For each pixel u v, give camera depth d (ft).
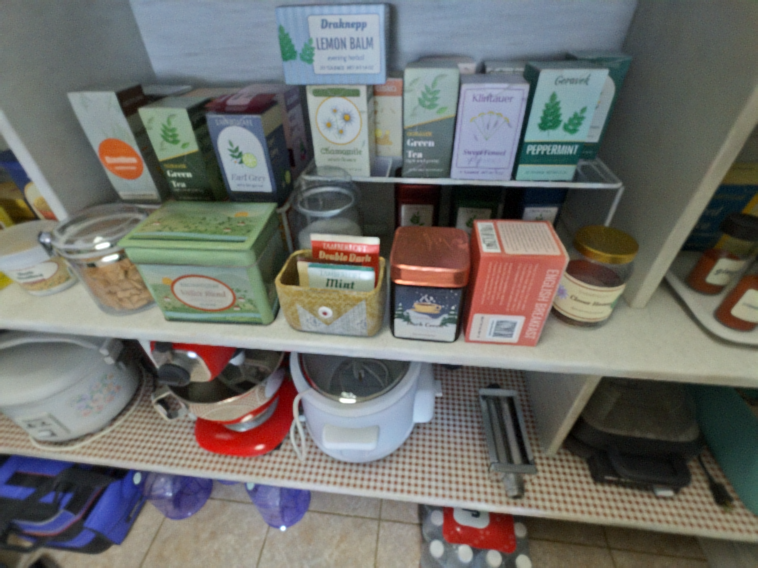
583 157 1.758
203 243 1.293
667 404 2.293
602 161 1.870
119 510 3.308
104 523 3.166
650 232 1.448
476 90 1.386
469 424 2.599
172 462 2.432
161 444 2.531
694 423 2.205
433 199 1.772
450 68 1.356
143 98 1.638
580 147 1.484
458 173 1.597
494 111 1.424
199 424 2.537
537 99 1.383
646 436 2.153
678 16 1.356
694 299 1.524
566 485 2.269
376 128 1.779
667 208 1.356
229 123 1.480
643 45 1.568
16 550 2.911
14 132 1.376
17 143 1.398
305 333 1.492
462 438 2.519
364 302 1.321
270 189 1.645
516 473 2.177
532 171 1.559
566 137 1.465
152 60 2.033
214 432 2.485
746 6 1.065
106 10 1.733
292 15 1.311
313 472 2.362
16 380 2.211
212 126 1.496
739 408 2.176
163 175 1.781
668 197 1.354
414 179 1.624
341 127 1.530
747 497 2.125
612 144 1.780
